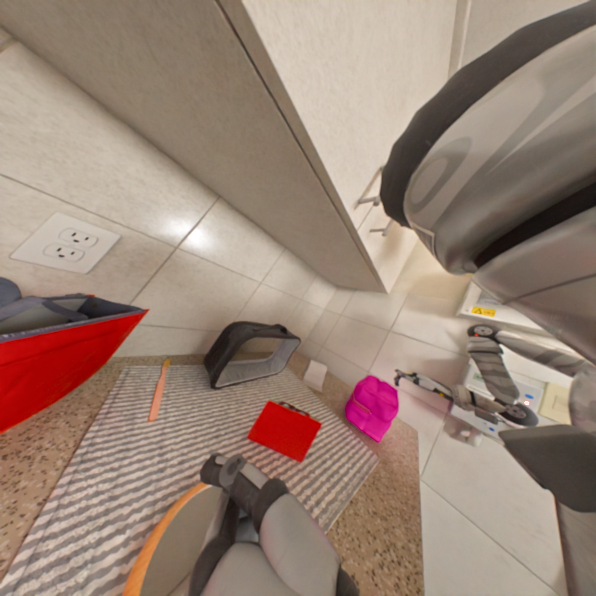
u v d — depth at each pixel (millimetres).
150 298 339
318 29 141
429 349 562
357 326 747
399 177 65
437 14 256
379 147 267
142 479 166
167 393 281
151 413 233
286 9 121
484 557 343
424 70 285
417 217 54
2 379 128
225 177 289
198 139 226
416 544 197
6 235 211
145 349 363
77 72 191
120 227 277
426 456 452
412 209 58
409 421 504
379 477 270
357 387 422
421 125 54
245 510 73
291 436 249
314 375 552
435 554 375
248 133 190
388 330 665
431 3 237
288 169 221
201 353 463
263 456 233
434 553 376
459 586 343
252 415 301
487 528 356
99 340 201
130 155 259
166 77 162
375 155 267
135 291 318
